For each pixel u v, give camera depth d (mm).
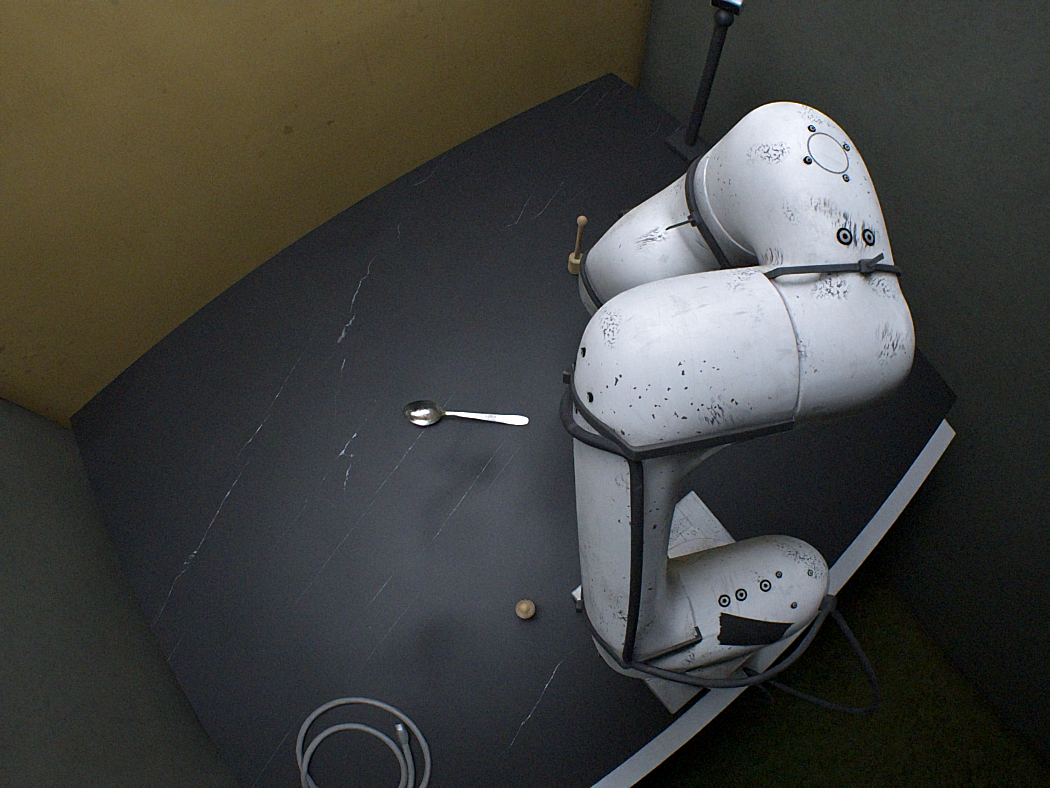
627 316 233
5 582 471
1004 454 813
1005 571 941
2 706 400
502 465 676
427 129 863
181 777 515
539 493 663
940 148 630
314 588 622
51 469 659
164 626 596
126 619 627
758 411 229
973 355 778
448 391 710
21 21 394
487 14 728
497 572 630
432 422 688
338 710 569
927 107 610
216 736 549
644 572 274
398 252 788
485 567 632
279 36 556
